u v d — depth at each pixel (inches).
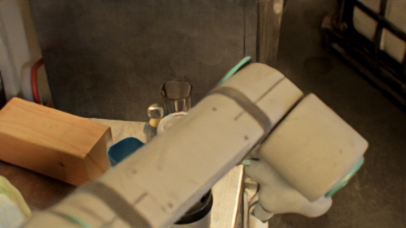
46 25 67.65
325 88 113.04
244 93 25.50
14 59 67.63
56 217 18.09
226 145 23.33
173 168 21.54
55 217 18.10
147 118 73.84
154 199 20.42
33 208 49.60
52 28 67.79
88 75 71.09
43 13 66.75
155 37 66.67
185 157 22.09
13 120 51.13
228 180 50.93
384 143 103.50
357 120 107.30
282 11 117.07
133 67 69.52
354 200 95.71
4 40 64.85
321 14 128.24
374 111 108.66
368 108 109.21
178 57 67.86
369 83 113.05
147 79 70.28
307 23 126.33
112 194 19.68
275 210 32.64
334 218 93.55
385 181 98.04
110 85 71.54
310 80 114.63
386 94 110.38
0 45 64.33
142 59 68.68
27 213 45.17
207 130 23.36
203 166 22.21
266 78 26.52
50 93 77.85
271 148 26.27
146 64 69.02
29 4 70.15
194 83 69.72
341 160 25.62
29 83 71.74
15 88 68.40
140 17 65.40
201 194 22.96
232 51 66.42
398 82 106.12
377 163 100.60
